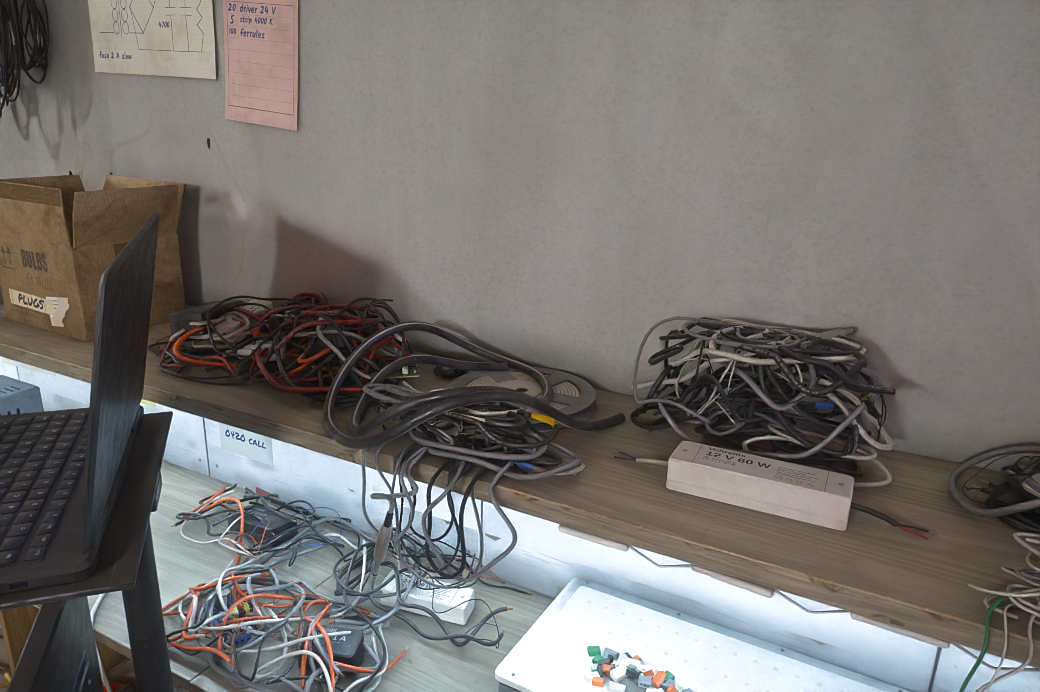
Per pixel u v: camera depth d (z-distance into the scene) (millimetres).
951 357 761
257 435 1305
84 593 577
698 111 818
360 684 910
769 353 701
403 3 959
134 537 650
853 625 875
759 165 802
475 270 1010
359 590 1028
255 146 1145
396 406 728
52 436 795
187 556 1157
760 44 771
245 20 1087
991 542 632
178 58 1169
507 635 1002
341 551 1181
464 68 941
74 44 1285
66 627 785
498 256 987
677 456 702
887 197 751
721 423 840
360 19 996
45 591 575
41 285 1112
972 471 760
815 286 806
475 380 937
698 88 812
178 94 1196
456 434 814
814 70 754
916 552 614
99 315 529
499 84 923
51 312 1115
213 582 1050
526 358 1007
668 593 985
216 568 1129
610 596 994
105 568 605
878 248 767
